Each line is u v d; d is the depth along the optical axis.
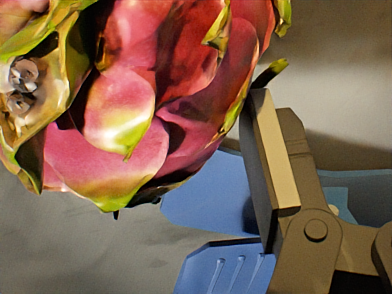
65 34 0.085
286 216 0.146
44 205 0.248
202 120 0.123
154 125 0.113
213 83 0.122
